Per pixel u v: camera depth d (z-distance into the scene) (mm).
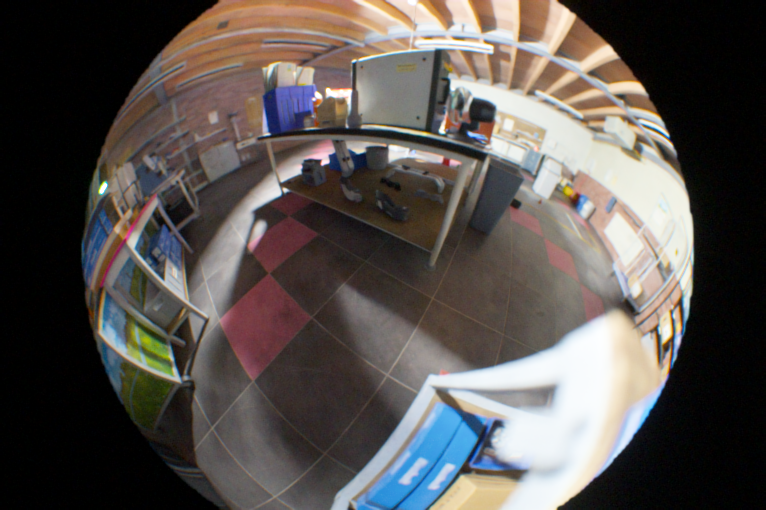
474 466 203
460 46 1319
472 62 2177
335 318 813
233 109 1983
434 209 1258
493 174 1009
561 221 1890
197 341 535
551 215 1962
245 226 1308
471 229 1413
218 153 2104
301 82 773
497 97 3414
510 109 3435
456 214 1235
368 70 530
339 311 842
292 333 727
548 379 94
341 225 1342
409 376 635
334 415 487
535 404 444
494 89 3254
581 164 2845
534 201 2231
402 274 1035
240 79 1539
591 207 2154
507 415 346
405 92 545
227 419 312
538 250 1293
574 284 999
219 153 2126
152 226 687
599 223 1974
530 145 3849
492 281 1021
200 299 731
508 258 1185
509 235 1409
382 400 555
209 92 1119
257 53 1073
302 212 1466
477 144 570
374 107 679
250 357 591
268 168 2615
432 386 466
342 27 1074
